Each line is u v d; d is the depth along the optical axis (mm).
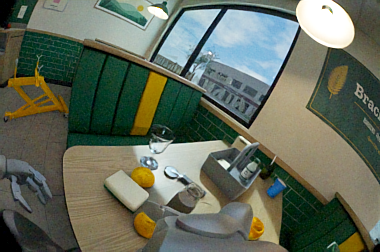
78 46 1239
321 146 645
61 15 616
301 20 375
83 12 912
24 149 302
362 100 374
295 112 812
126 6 1382
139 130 954
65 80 1358
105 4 1096
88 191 191
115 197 226
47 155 520
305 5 276
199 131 1350
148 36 2100
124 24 1614
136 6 1500
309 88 736
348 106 488
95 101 596
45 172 411
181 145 657
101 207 183
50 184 392
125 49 1880
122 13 1434
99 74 552
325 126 638
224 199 433
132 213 218
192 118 1424
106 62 552
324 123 645
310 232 387
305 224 512
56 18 571
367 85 313
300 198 670
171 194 345
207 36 1530
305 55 738
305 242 339
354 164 396
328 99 621
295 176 736
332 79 585
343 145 507
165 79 924
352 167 406
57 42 862
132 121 863
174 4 1911
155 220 114
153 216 118
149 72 803
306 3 259
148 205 132
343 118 523
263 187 667
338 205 342
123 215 202
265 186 691
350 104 473
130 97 773
